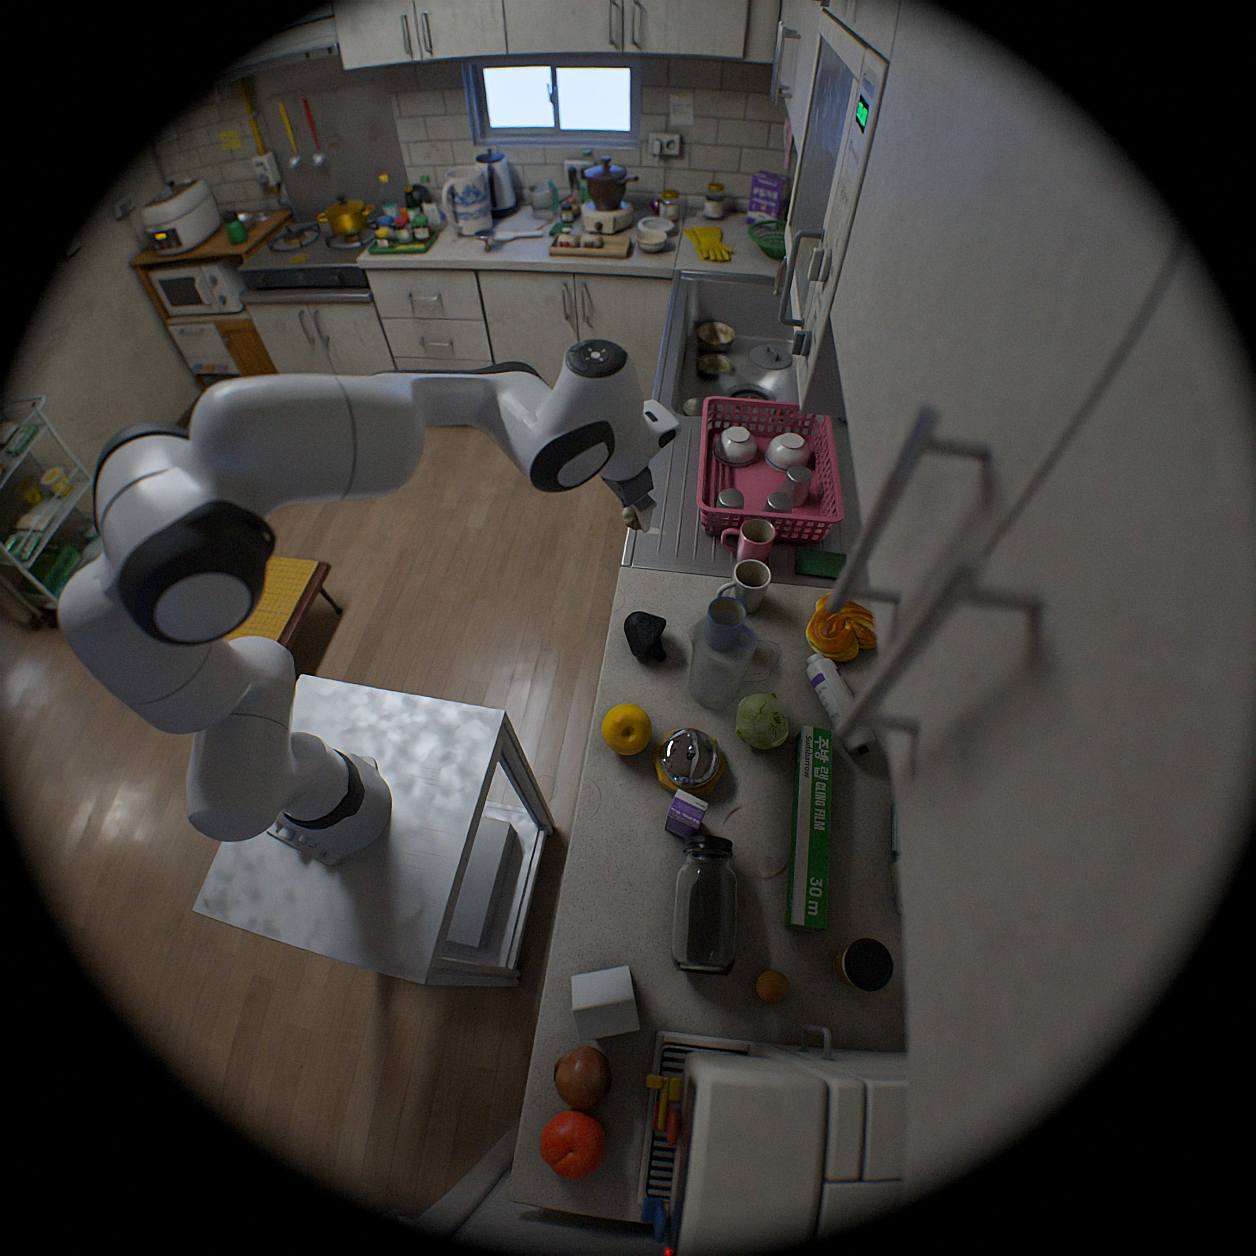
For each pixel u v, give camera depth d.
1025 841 0.213
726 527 1.241
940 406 0.342
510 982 1.368
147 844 1.654
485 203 2.094
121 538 0.381
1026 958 0.197
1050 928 0.187
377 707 1.047
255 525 0.427
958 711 0.285
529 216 2.269
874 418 0.474
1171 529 0.157
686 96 1.980
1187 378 0.149
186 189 2.144
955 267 0.327
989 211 0.283
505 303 2.200
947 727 0.294
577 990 0.618
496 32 1.632
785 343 2.064
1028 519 0.239
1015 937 0.207
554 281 2.104
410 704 1.051
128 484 0.398
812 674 1.031
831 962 0.801
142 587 0.367
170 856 1.638
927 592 0.339
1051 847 0.196
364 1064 1.354
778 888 0.863
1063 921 0.181
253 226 2.378
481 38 1.649
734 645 1.094
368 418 0.466
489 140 2.208
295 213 2.466
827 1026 0.753
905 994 0.772
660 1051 0.710
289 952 1.505
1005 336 0.266
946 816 0.281
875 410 0.472
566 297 2.151
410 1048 1.383
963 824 0.263
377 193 2.396
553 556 2.327
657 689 1.056
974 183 0.300
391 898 0.861
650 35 1.608
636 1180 0.646
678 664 1.085
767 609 1.157
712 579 1.200
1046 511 0.226
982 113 0.284
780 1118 0.394
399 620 2.151
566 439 0.634
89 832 1.658
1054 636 0.213
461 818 0.935
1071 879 0.182
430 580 2.258
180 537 0.379
